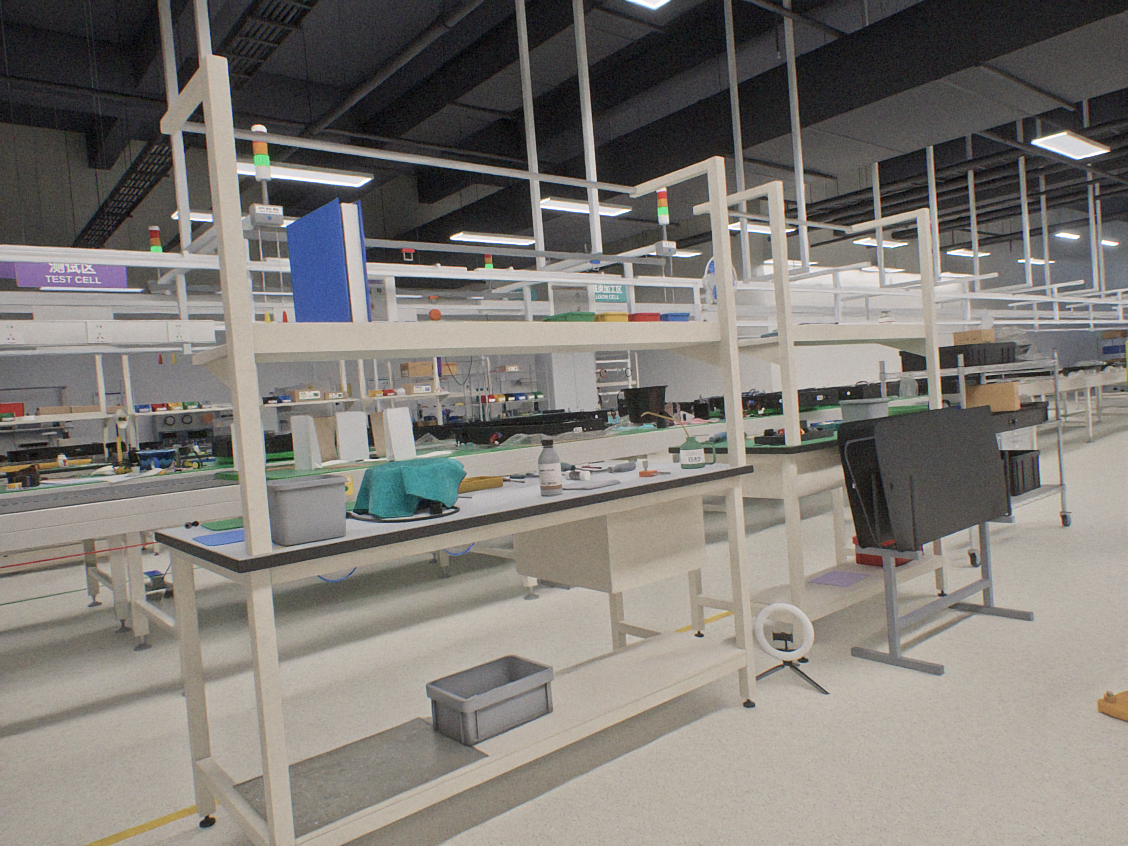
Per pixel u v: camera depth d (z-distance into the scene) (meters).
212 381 12.416
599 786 2.103
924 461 2.891
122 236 11.674
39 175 11.041
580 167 9.522
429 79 9.295
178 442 11.693
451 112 8.913
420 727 2.110
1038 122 12.146
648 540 2.444
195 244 4.175
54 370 11.092
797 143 6.975
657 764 2.200
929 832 1.774
